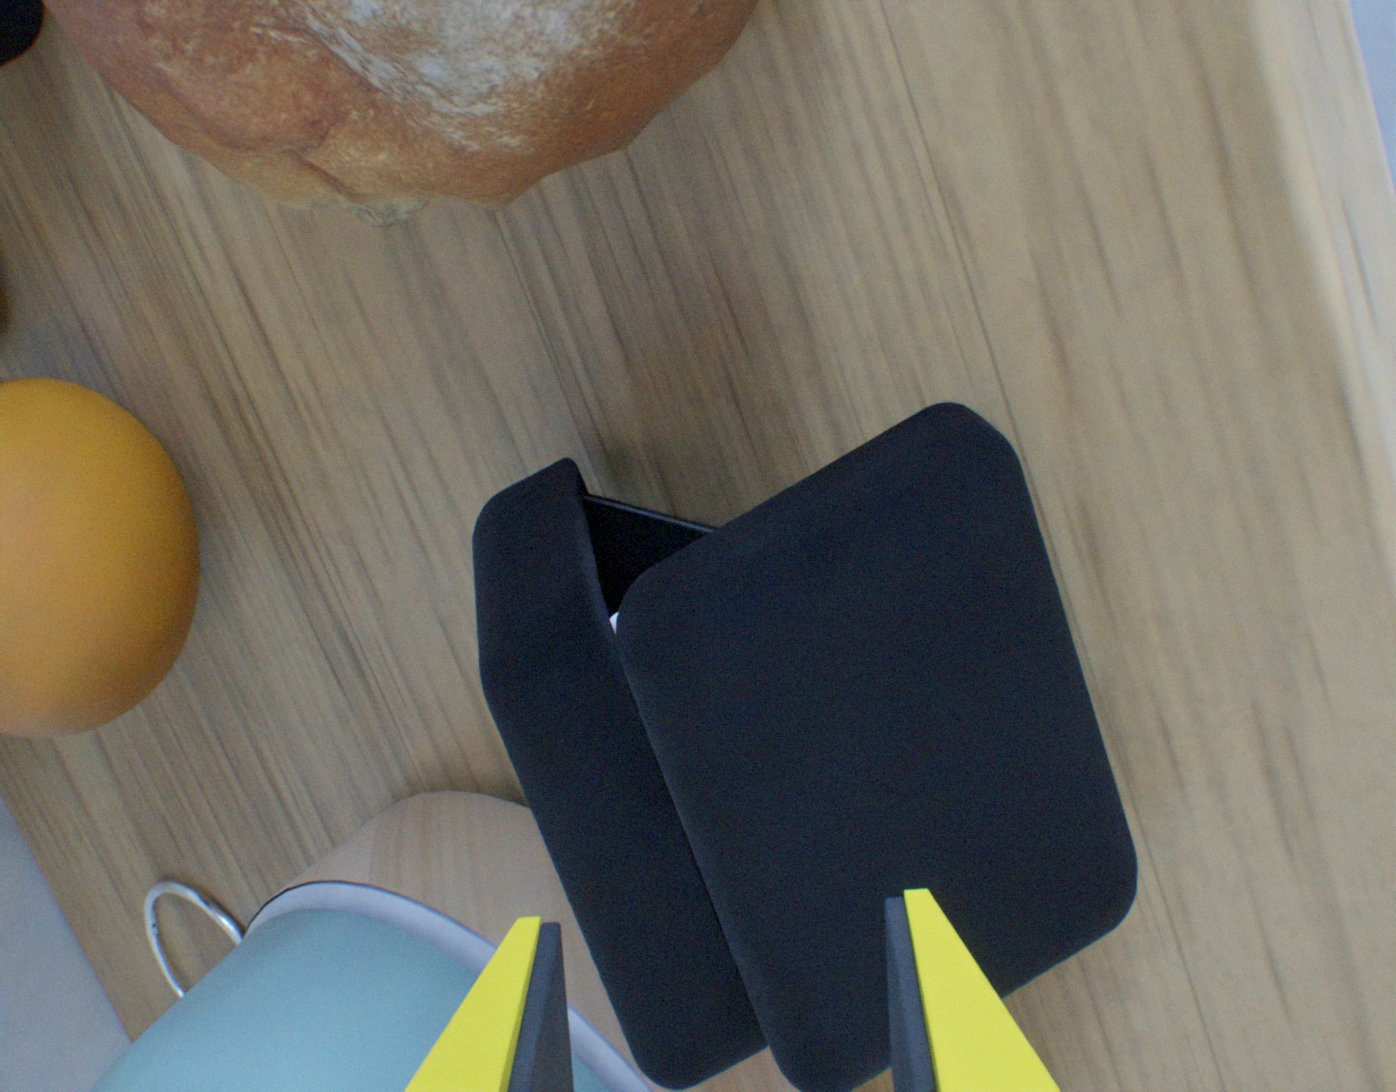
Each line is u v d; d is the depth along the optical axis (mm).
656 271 249
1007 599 220
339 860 315
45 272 331
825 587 214
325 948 294
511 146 197
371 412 297
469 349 277
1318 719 222
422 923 295
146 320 320
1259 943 242
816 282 235
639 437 265
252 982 292
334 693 339
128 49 197
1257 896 239
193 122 206
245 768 369
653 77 197
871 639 217
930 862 226
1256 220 198
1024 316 220
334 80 197
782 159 229
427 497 298
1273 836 233
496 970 177
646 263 250
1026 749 225
